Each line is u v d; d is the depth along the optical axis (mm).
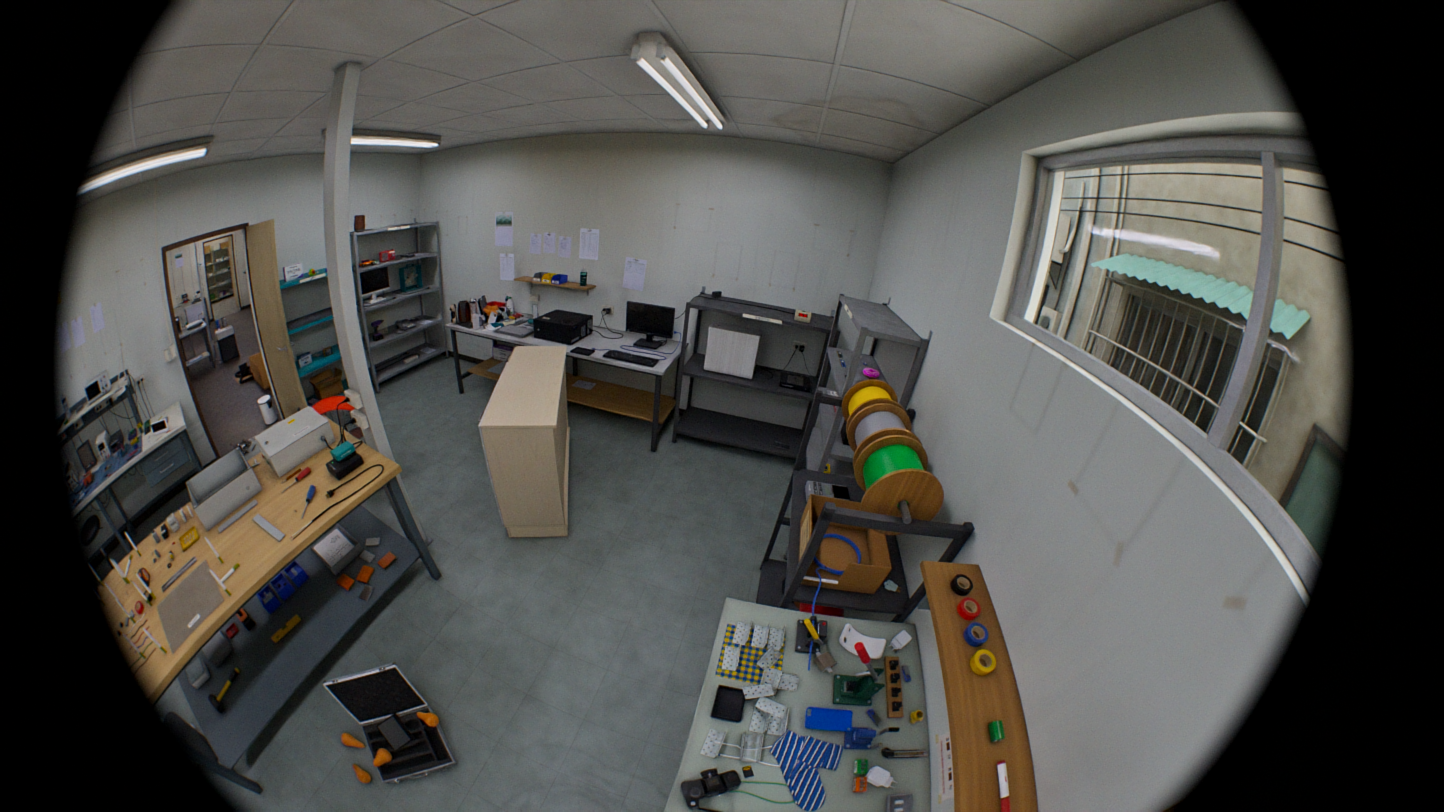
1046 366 725
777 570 2054
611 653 1523
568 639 1549
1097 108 438
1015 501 738
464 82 1382
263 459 1041
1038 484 665
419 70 1089
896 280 2242
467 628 1438
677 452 3249
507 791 730
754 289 3211
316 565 1210
